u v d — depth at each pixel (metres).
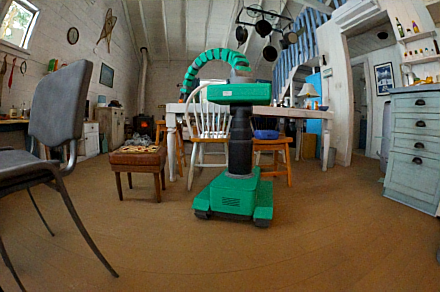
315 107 1.767
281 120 3.946
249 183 0.911
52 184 0.244
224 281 0.462
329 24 2.018
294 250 0.614
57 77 0.395
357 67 3.465
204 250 0.645
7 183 0.103
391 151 0.875
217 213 0.884
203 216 0.890
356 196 1.055
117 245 0.566
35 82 1.025
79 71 0.356
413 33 0.661
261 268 0.526
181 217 0.926
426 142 0.535
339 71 2.029
